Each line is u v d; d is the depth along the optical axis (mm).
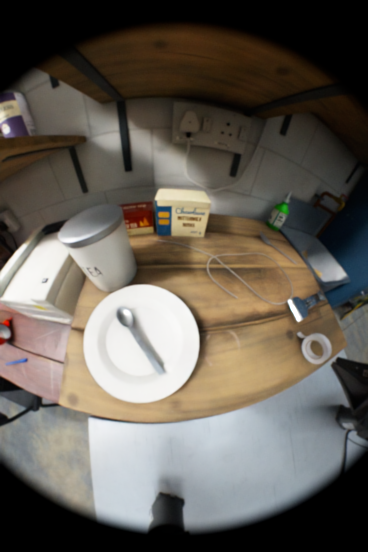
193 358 164
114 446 106
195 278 272
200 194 305
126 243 201
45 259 274
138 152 280
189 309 229
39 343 264
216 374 162
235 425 141
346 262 367
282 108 97
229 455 102
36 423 340
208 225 408
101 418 139
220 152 288
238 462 89
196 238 357
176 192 303
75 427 438
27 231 401
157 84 98
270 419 137
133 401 121
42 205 332
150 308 221
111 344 177
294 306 210
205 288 258
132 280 260
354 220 285
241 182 372
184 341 181
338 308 1158
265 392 137
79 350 165
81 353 163
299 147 213
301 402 144
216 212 490
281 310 231
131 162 304
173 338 192
